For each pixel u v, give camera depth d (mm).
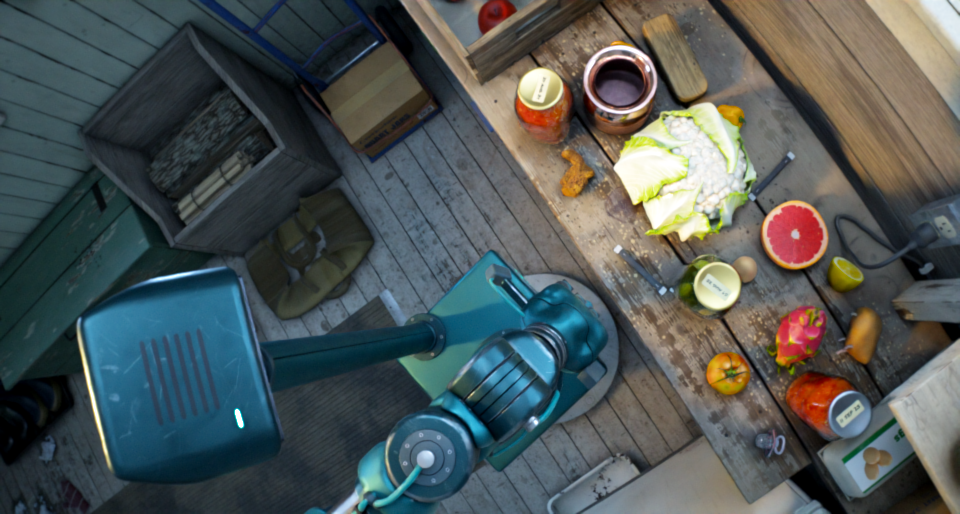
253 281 1980
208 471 352
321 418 1962
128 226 1629
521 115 865
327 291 1947
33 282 1703
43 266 1697
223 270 396
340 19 1863
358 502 501
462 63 1014
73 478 2176
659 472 1568
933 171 698
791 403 853
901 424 566
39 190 1587
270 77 1892
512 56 966
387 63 1775
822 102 868
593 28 974
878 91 712
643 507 1399
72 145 1536
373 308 1944
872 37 653
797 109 960
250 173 1621
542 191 977
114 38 1321
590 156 965
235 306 388
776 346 862
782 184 904
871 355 820
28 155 1440
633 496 1521
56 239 1690
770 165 909
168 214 1711
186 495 2054
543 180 977
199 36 1457
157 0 1313
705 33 938
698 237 926
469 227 1902
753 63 921
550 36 980
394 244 1946
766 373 895
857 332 820
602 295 1814
